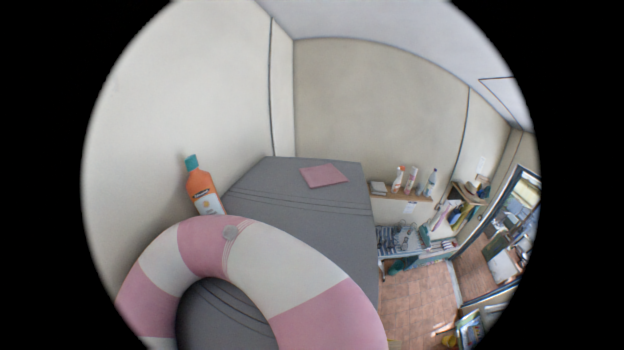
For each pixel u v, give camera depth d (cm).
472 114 34.6
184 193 20.4
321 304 7.0
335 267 11.5
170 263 7.6
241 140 41.2
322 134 92.8
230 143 35.8
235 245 11.5
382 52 44.5
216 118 26.9
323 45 51.7
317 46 52.9
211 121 25.4
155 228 10.9
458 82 27.9
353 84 67.0
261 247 11.7
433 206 100.2
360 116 79.2
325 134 92.3
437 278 98.9
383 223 126.7
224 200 33.0
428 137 69.5
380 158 92.1
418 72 43.2
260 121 50.4
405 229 115.8
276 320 6.2
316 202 32.8
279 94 60.6
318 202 32.8
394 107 67.9
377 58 49.2
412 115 65.9
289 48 51.8
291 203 32.6
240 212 29.4
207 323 6.4
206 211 21.8
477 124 35.5
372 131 82.9
